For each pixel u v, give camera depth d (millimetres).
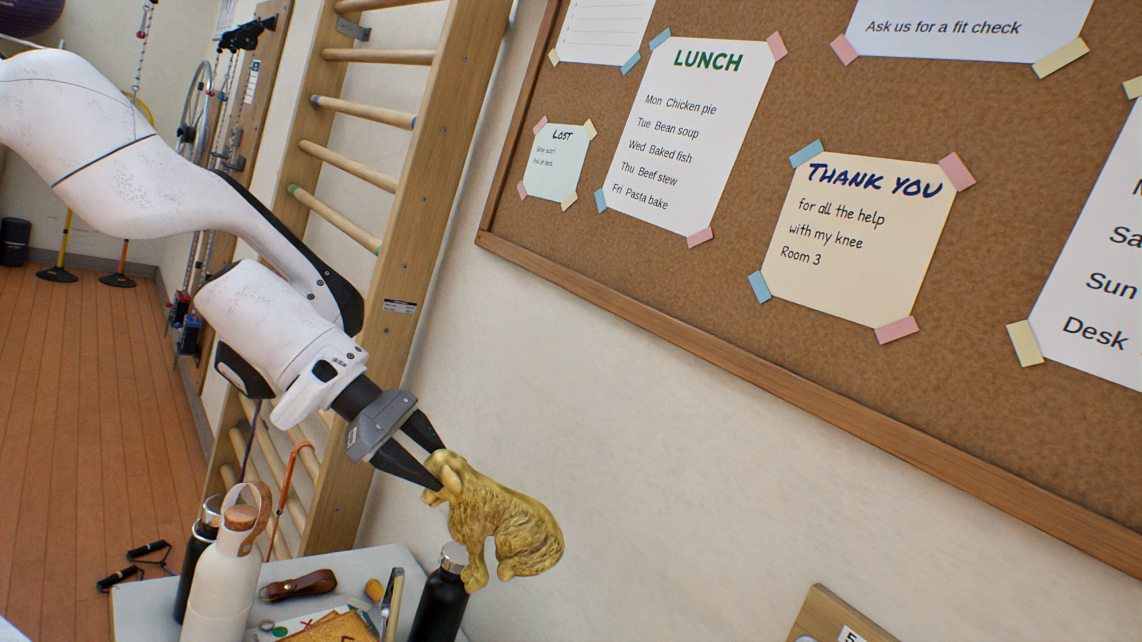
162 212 574
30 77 502
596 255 884
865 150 608
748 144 713
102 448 2319
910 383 548
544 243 980
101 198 542
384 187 1267
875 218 590
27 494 1950
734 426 689
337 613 896
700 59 785
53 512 1916
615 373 839
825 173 635
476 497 628
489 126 1177
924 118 569
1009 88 518
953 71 555
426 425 680
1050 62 496
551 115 1013
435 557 1115
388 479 1292
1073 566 452
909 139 577
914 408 542
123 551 1863
